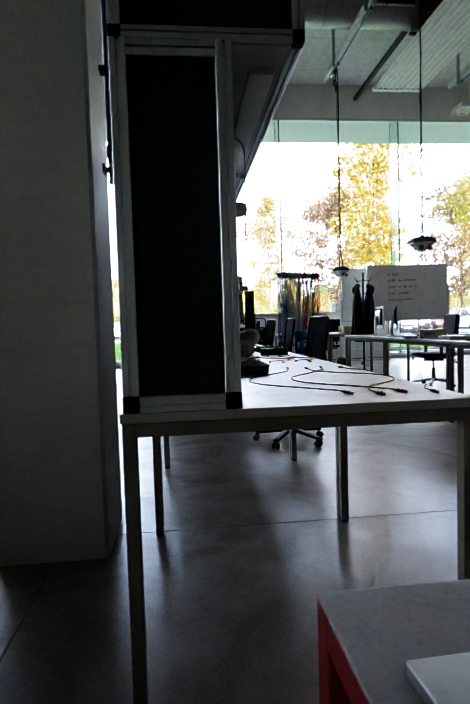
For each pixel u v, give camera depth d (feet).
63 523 6.455
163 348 3.834
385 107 38.445
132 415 3.781
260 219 154.195
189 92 3.759
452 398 4.051
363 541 6.802
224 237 3.788
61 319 6.324
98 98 7.022
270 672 4.302
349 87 38.075
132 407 3.777
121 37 3.637
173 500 8.636
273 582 5.797
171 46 3.696
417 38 26.773
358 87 38.147
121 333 3.744
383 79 31.285
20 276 6.245
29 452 6.365
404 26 27.036
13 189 6.185
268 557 6.421
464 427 4.083
